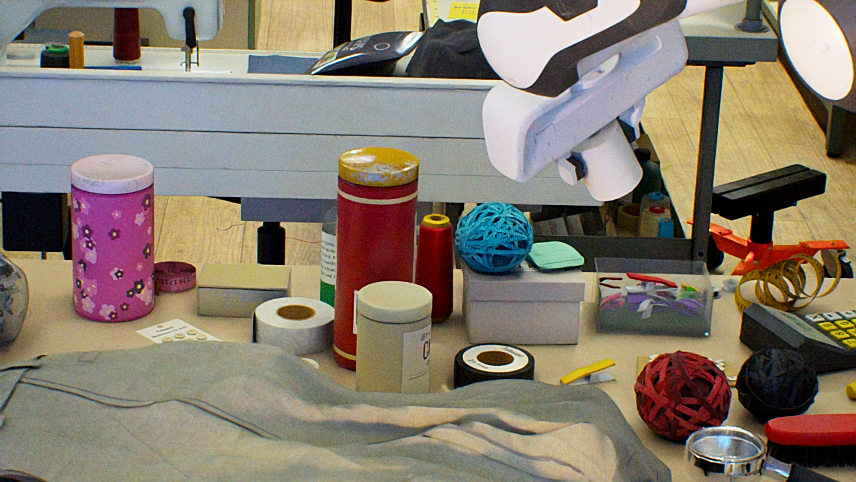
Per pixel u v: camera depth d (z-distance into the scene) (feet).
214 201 16.813
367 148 7.388
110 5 10.758
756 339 7.676
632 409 7.238
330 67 11.215
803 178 15.384
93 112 9.853
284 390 5.614
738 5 12.708
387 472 5.240
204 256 15.760
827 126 18.317
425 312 7.068
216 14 10.807
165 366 5.749
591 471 5.276
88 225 7.624
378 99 9.872
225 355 5.839
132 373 5.695
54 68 9.838
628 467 5.377
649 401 6.943
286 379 5.717
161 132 9.896
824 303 8.145
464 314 7.858
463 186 10.029
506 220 7.571
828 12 4.281
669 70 6.298
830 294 8.229
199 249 15.883
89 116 9.859
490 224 7.548
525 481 5.280
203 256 15.760
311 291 8.070
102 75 9.787
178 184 9.985
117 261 7.657
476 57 10.676
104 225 7.606
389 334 7.042
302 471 5.318
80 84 9.806
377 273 7.285
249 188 10.002
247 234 16.195
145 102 9.844
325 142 9.935
